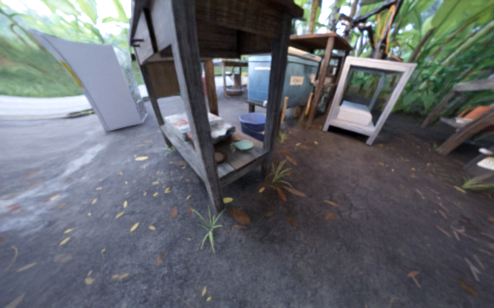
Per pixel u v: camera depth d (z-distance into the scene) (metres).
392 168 0.887
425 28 5.582
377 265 0.407
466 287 0.354
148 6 0.262
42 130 1.388
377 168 0.881
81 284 0.327
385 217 0.564
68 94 4.431
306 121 1.631
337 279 0.383
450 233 0.487
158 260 0.408
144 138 1.161
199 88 0.281
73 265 0.360
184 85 0.260
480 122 0.920
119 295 0.317
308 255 0.448
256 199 0.649
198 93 0.285
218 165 0.544
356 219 0.562
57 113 1.925
